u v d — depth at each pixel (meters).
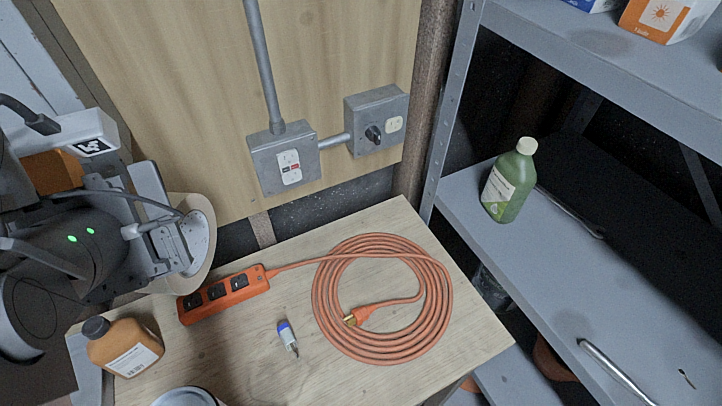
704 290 0.611
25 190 0.189
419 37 0.661
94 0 0.359
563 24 0.408
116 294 0.286
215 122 0.513
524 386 0.863
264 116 0.545
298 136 0.546
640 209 0.733
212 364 0.612
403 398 0.579
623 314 0.582
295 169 0.583
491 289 0.922
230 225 0.827
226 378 0.597
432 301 0.683
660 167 0.869
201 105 0.486
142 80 0.430
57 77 0.305
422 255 0.739
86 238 0.227
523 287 0.613
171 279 0.368
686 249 0.667
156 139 0.489
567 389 0.860
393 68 0.598
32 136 0.247
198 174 0.561
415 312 0.676
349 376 0.600
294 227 0.947
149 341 0.574
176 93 0.460
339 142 0.617
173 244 0.302
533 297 0.601
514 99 1.020
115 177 0.274
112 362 0.533
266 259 0.752
